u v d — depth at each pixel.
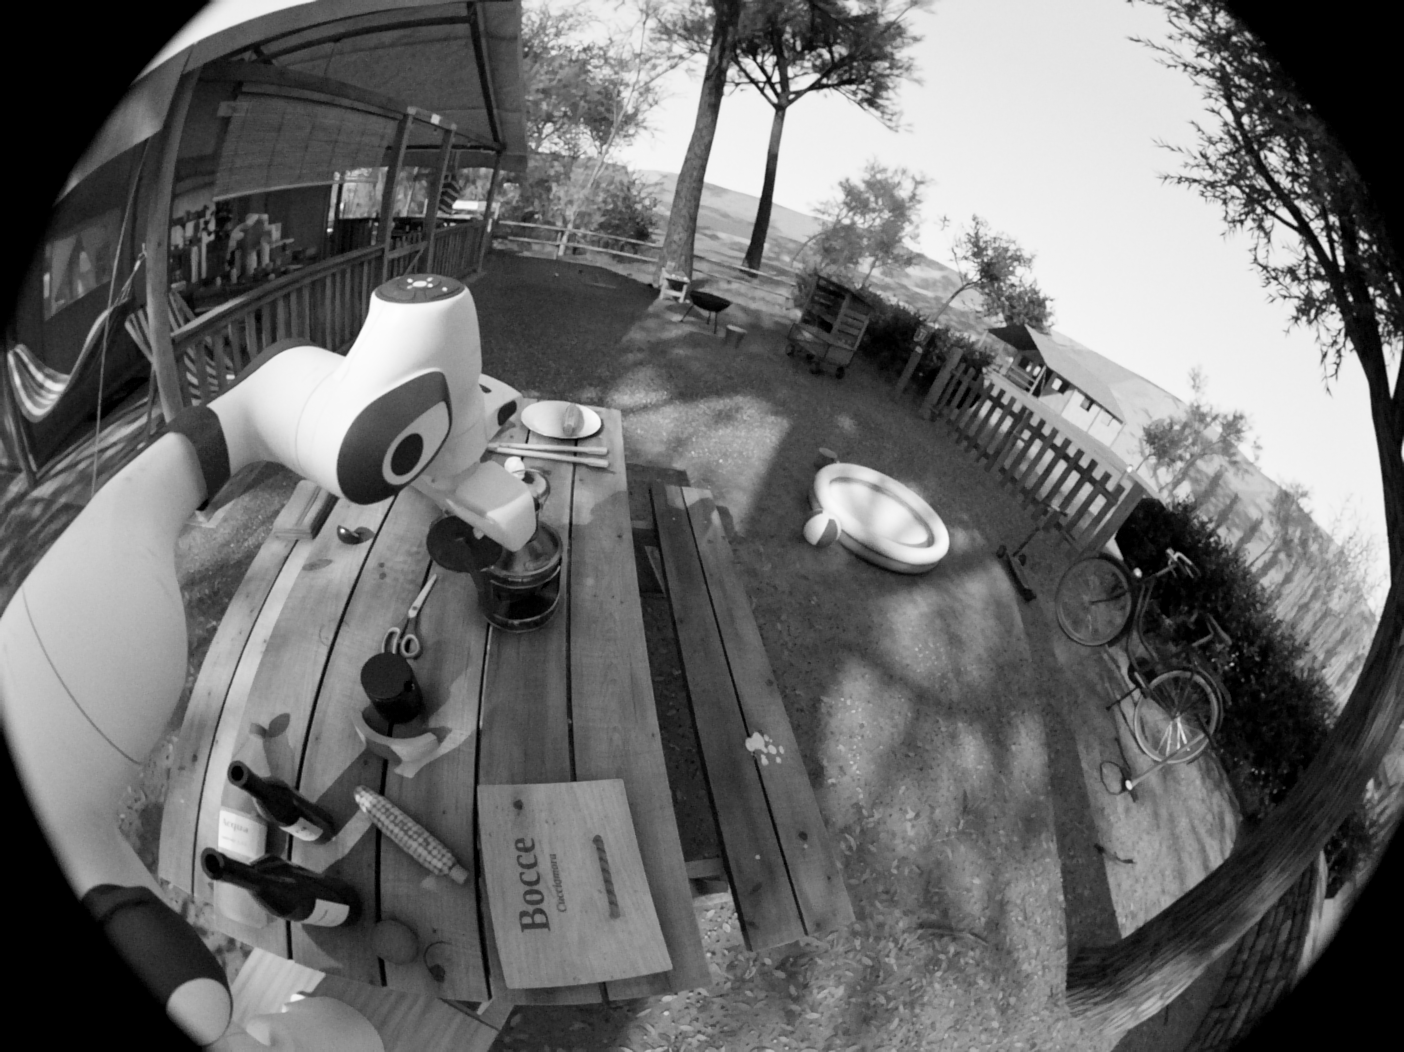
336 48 1.353
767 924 0.676
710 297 5.696
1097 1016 0.486
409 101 2.905
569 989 0.330
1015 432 4.287
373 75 2.116
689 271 8.126
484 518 0.420
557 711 0.659
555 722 0.643
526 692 0.665
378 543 0.774
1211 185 0.664
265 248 2.179
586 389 3.304
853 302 6.229
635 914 0.387
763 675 1.211
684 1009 0.711
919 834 1.315
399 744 0.484
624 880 0.419
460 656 0.669
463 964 0.308
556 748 0.610
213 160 1.255
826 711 1.684
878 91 9.862
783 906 0.715
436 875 0.393
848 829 1.293
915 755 1.607
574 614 0.821
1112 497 3.163
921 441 4.940
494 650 0.703
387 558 0.756
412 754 0.499
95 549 0.055
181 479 0.141
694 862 0.791
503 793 0.457
